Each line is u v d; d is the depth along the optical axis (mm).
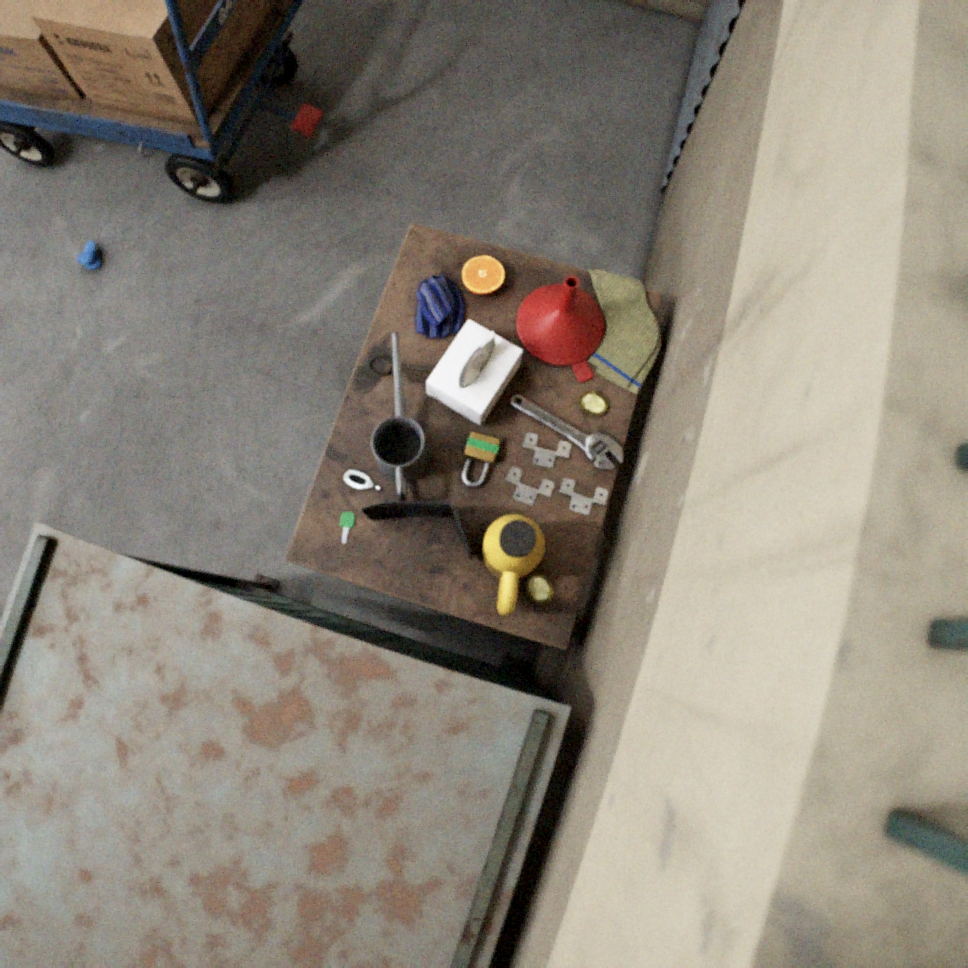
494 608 1089
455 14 2292
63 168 2164
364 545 1110
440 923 782
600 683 889
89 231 2107
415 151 2158
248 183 2137
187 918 780
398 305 1198
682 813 457
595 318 1165
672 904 413
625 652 806
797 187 628
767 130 823
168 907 782
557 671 1325
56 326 2034
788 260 602
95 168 2161
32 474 1932
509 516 978
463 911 785
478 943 777
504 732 833
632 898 488
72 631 856
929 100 402
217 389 1986
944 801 311
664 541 787
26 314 2045
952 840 260
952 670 325
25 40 1536
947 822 308
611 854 582
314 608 1560
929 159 391
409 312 1195
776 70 853
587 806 731
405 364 1175
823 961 295
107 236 2101
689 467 774
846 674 325
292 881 792
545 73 2230
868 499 344
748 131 951
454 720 836
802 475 443
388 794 817
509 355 1107
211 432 1958
